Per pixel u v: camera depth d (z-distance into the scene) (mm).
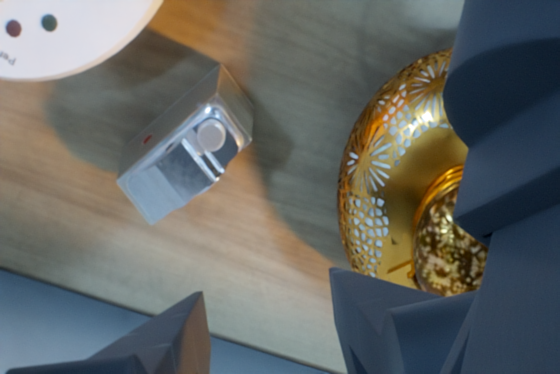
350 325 258
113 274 635
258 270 638
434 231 555
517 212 102
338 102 607
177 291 640
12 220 620
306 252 636
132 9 542
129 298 640
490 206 103
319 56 598
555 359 89
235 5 586
